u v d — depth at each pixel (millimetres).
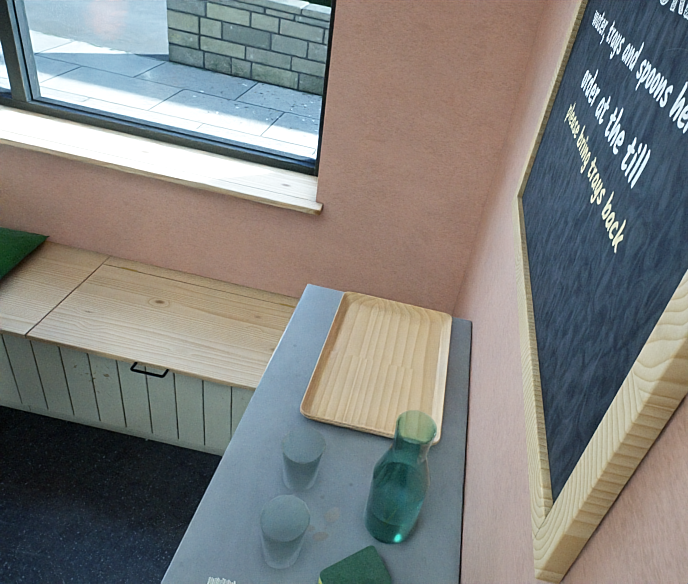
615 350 442
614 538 404
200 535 861
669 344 338
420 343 1306
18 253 1904
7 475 1769
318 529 904
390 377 1198
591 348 497
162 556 1656
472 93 1587
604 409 438
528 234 896
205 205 1904
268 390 1120
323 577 814
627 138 528
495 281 1216
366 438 1068
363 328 1312
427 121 1648
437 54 1542
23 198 1985
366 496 968
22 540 1621
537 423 581
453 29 1502
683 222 377
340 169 1767
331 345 1241
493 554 724
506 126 1626
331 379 1162
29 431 1906
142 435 1957
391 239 1883
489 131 1640
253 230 1934
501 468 785
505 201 1342
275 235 1934
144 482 1833
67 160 1877
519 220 957
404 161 1725
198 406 1798
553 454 533
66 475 1804
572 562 458
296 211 1871
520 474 683
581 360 515
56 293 1853
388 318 1359
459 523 958
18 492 1732
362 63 1581
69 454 1865
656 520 354
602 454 398
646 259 423
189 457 1937
